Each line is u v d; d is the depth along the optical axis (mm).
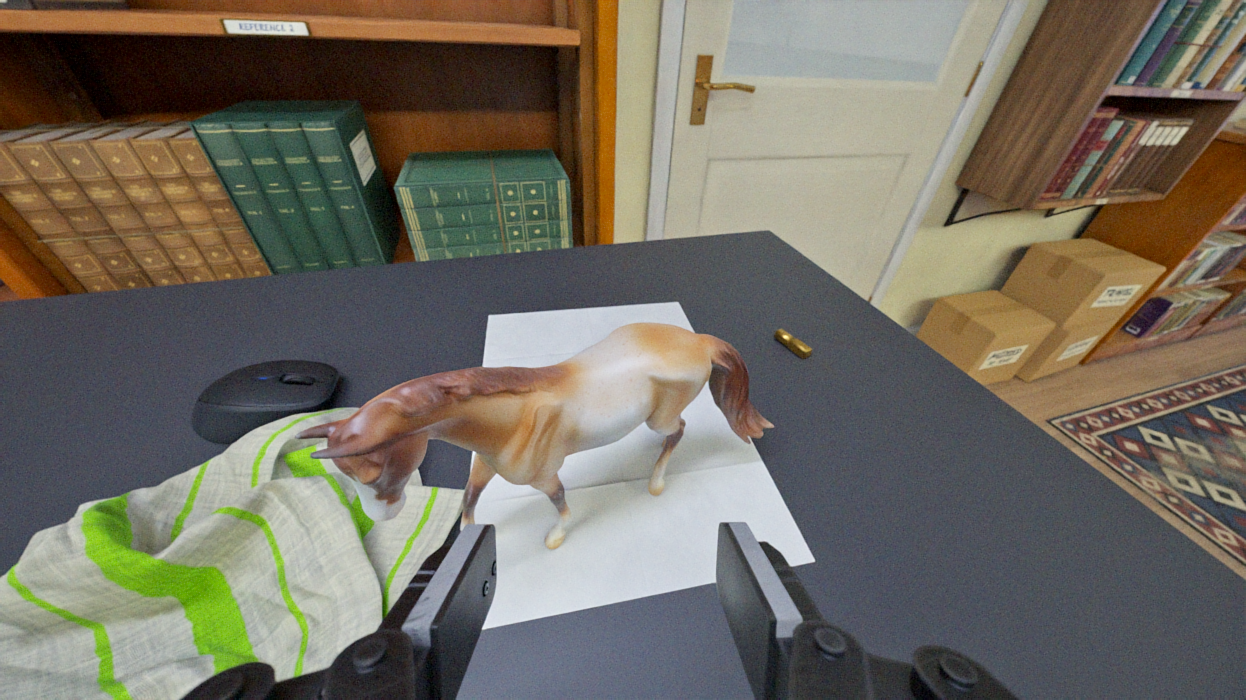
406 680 63
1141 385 1782
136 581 187
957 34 1127
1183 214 1518
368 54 778
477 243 754
